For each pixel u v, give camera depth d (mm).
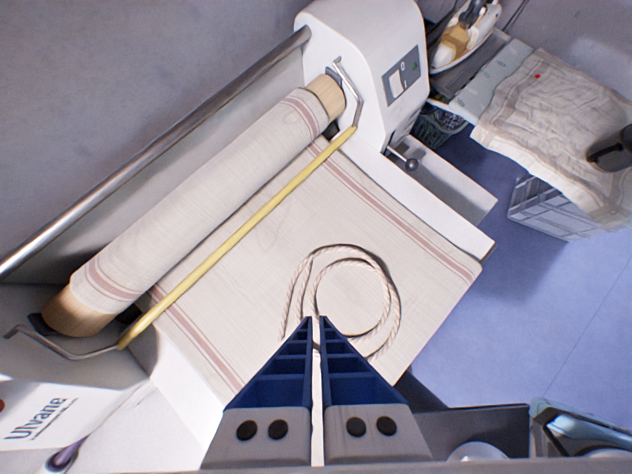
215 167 420
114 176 360
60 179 377
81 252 437
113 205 420
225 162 421
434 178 655
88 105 340
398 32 420
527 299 1324
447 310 463
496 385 1216
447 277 476
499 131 617
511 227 1436
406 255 494
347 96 500
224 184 417
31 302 381
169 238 397
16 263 334
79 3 272
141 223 402
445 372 1236
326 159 546
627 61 1068
